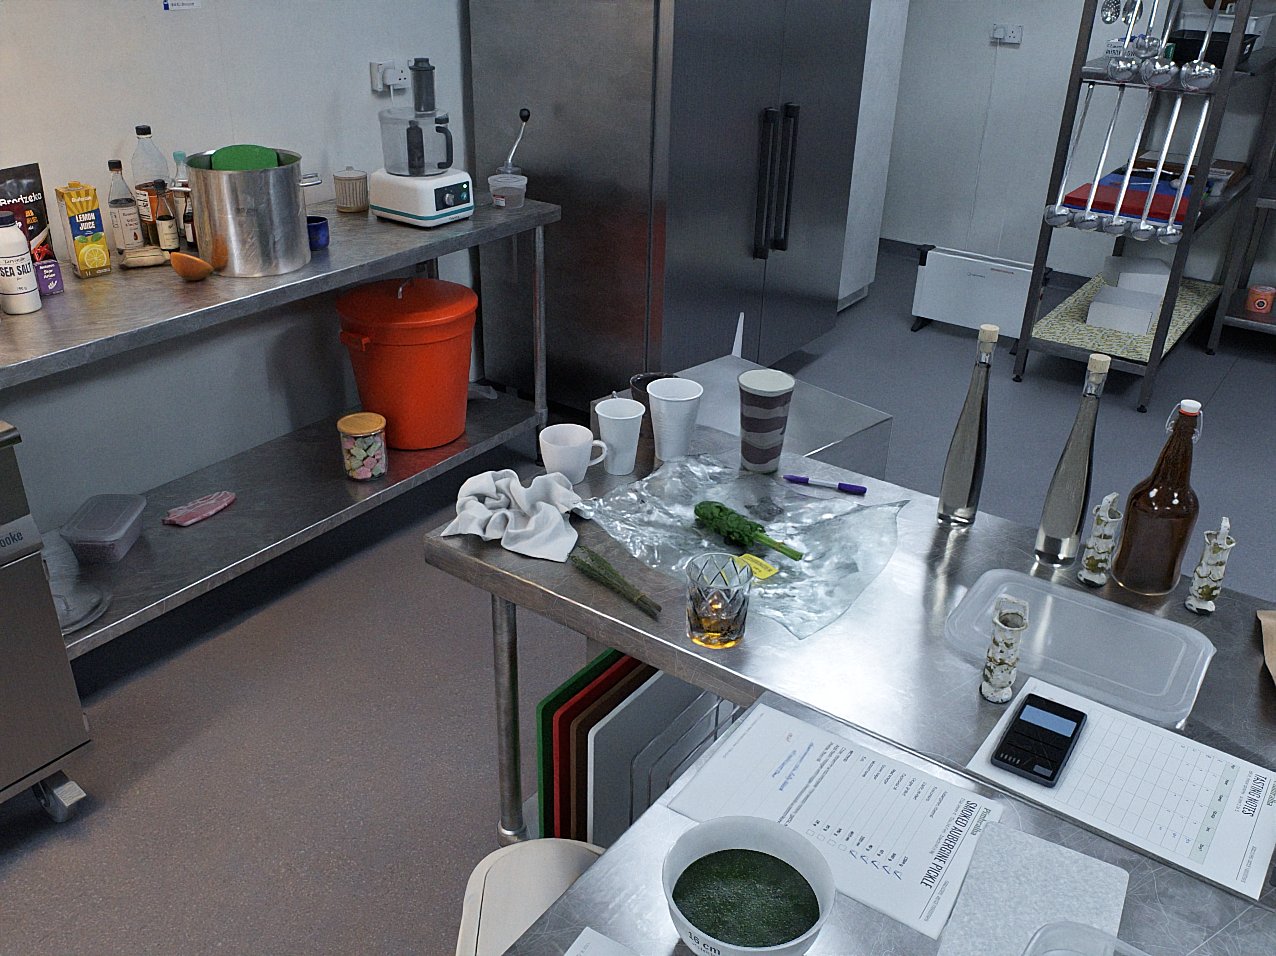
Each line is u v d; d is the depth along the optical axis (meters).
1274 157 4.981
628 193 3.534
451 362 3.365
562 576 1.568
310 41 3.256
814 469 1.884
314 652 2.880
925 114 5.897
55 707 2.198
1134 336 4.621
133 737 2.575
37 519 2.992
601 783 1.780
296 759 2.523
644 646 1.459
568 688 1.816
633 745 1.834
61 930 2.094
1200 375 4.767
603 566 1.560
